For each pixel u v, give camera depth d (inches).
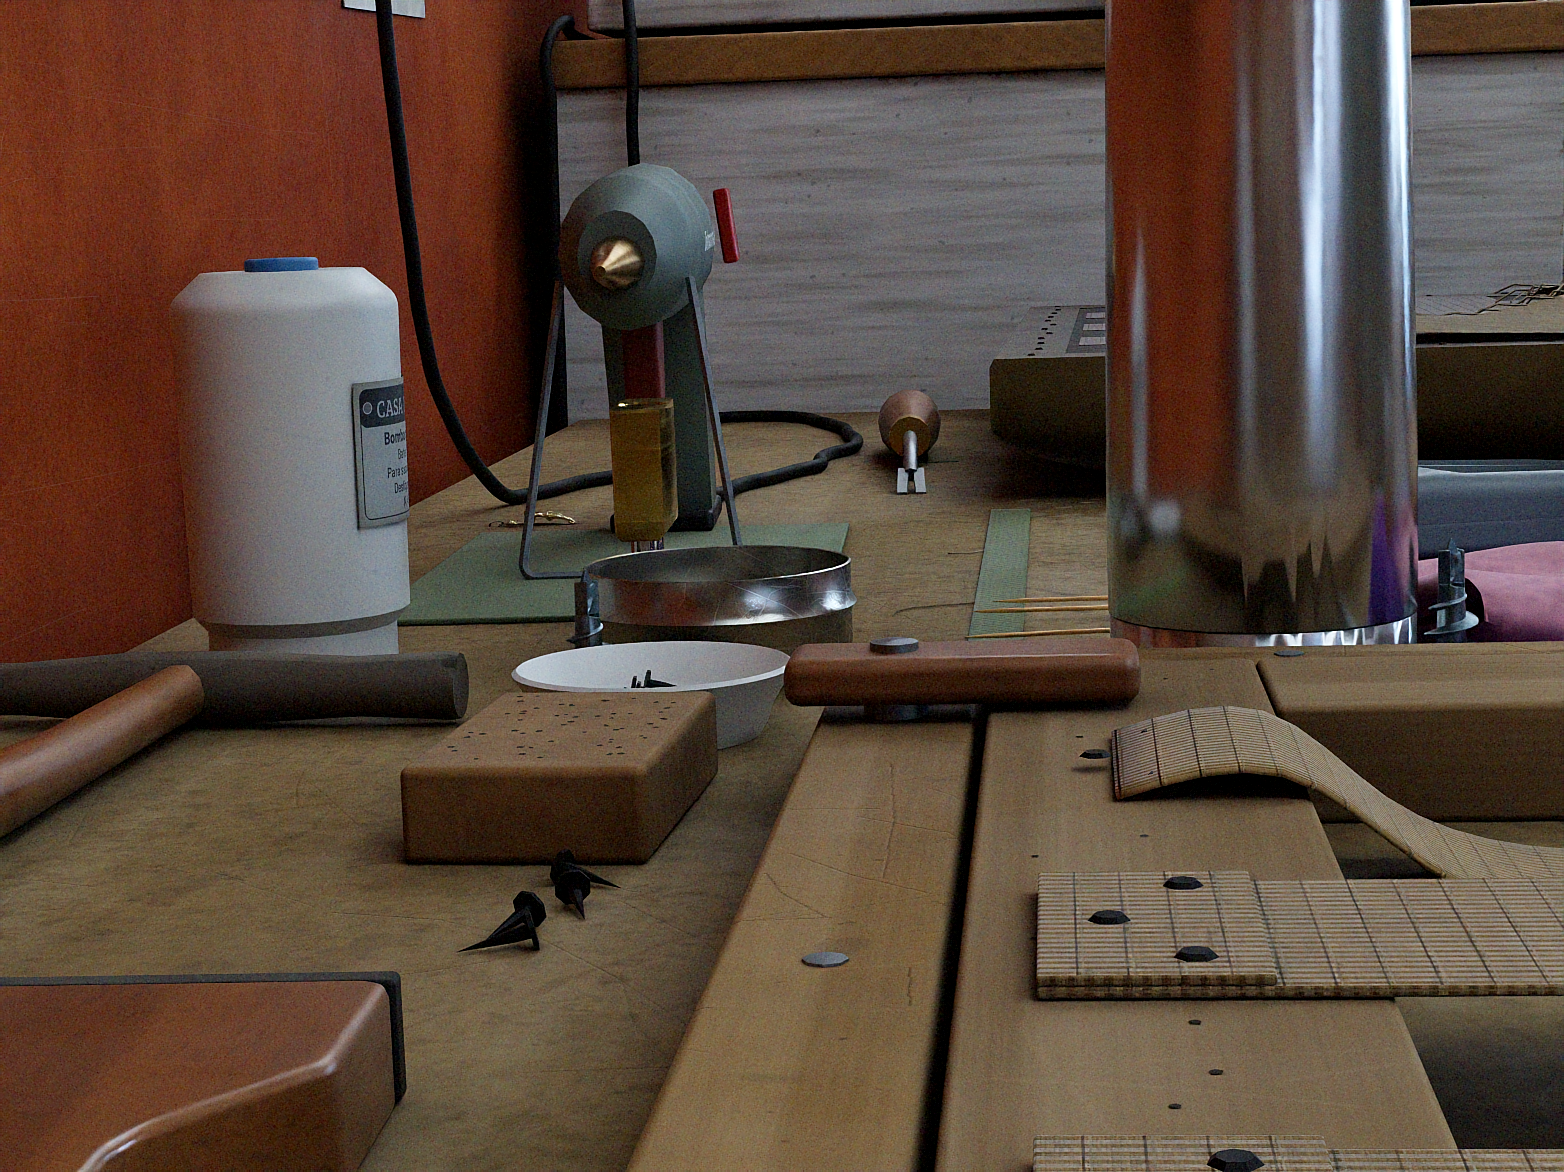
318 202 43.34
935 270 58.54
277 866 19.71
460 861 19.55
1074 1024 12.50
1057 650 19.97
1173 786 17.29
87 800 22.16
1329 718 19.75
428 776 19.47
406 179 38.89
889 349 58.88
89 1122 12.11
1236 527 23.66
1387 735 19.73
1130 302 24.10
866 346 58.92
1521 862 18.07
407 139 49.43
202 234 37.39
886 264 58.63
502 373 57.52
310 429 26.12
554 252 58.47
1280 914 13.96
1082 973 12.85
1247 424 23.52
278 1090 12.64
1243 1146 10.49
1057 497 40.91
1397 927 13.64
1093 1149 10.51
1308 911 14.00
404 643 29.49
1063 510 39.28
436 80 51.87
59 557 31.79
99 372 33.25
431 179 51.29
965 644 20.37
